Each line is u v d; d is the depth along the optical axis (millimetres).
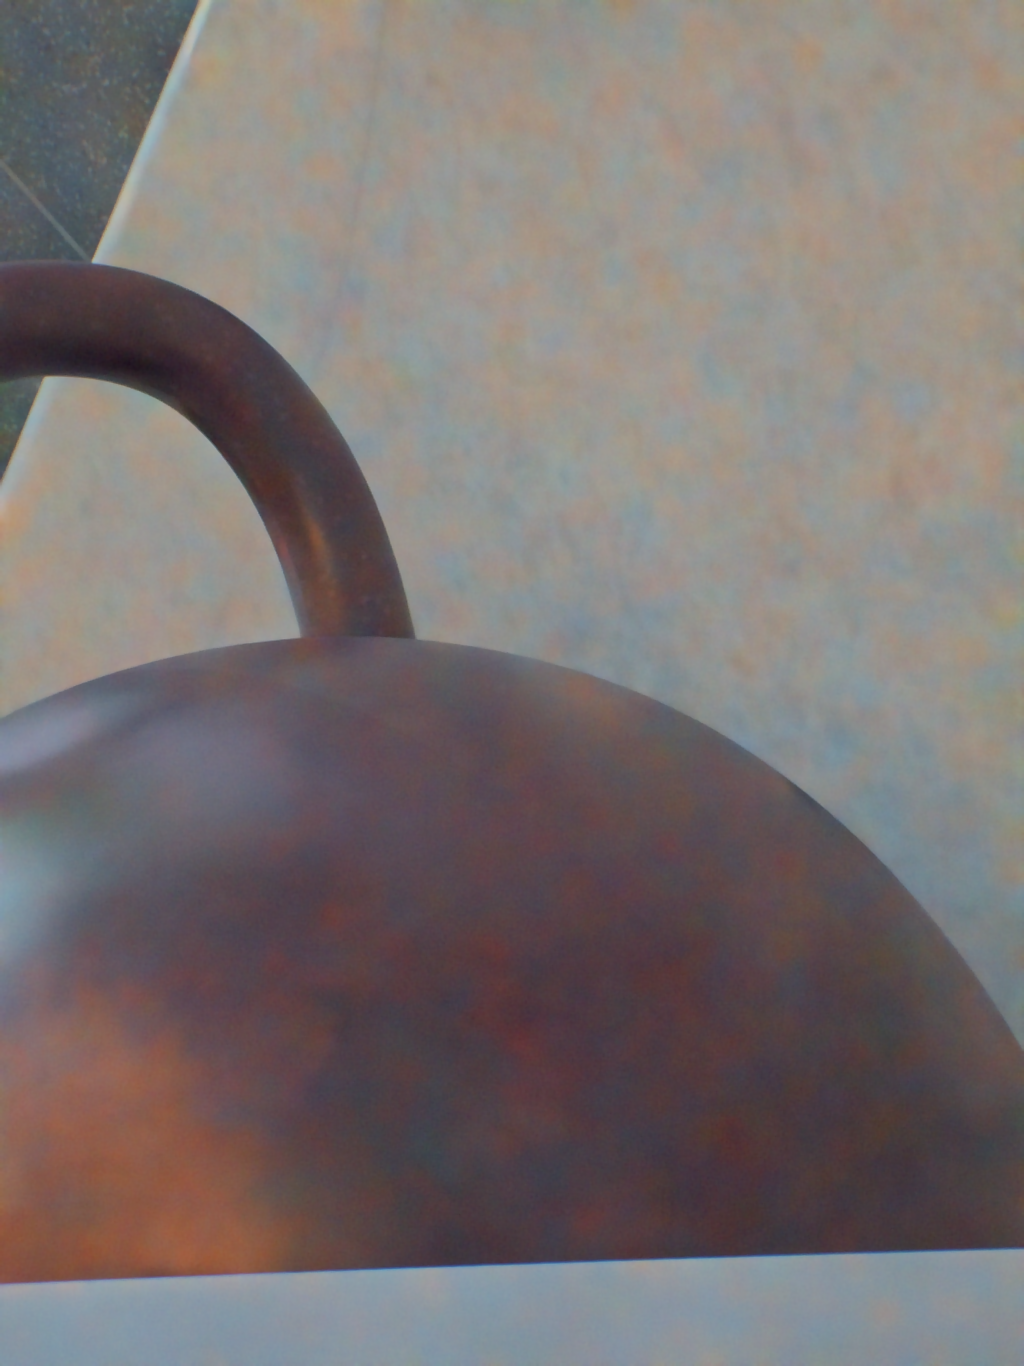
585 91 215
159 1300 68
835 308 206
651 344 218
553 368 225
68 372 199
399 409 237
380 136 229
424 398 235
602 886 161
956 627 208
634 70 211
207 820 163
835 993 164
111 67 1542
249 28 235
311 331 241
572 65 215
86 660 273
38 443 268
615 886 161
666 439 220
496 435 231
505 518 233
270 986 156
